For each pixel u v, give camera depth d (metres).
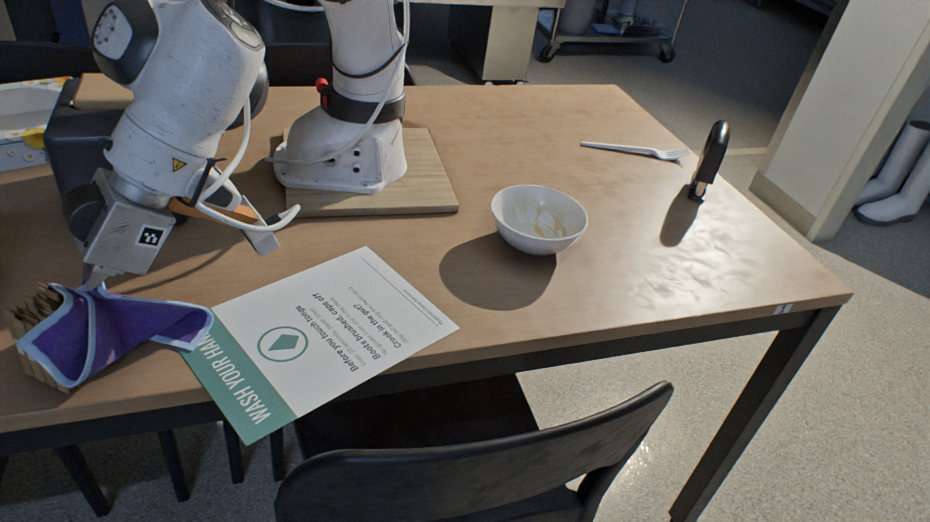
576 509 0.945
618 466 0.886
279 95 1.281
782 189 2.605
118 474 1.371
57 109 0.828
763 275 0.992
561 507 0.939
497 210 0.969
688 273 0.971
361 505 0.652
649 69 3.866
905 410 1.826
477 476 0.641
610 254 0.985
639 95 3.507
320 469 0.590
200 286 0.813
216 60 0.563
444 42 3.788
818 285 0.989
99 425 0.690
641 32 3.849
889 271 2.402
